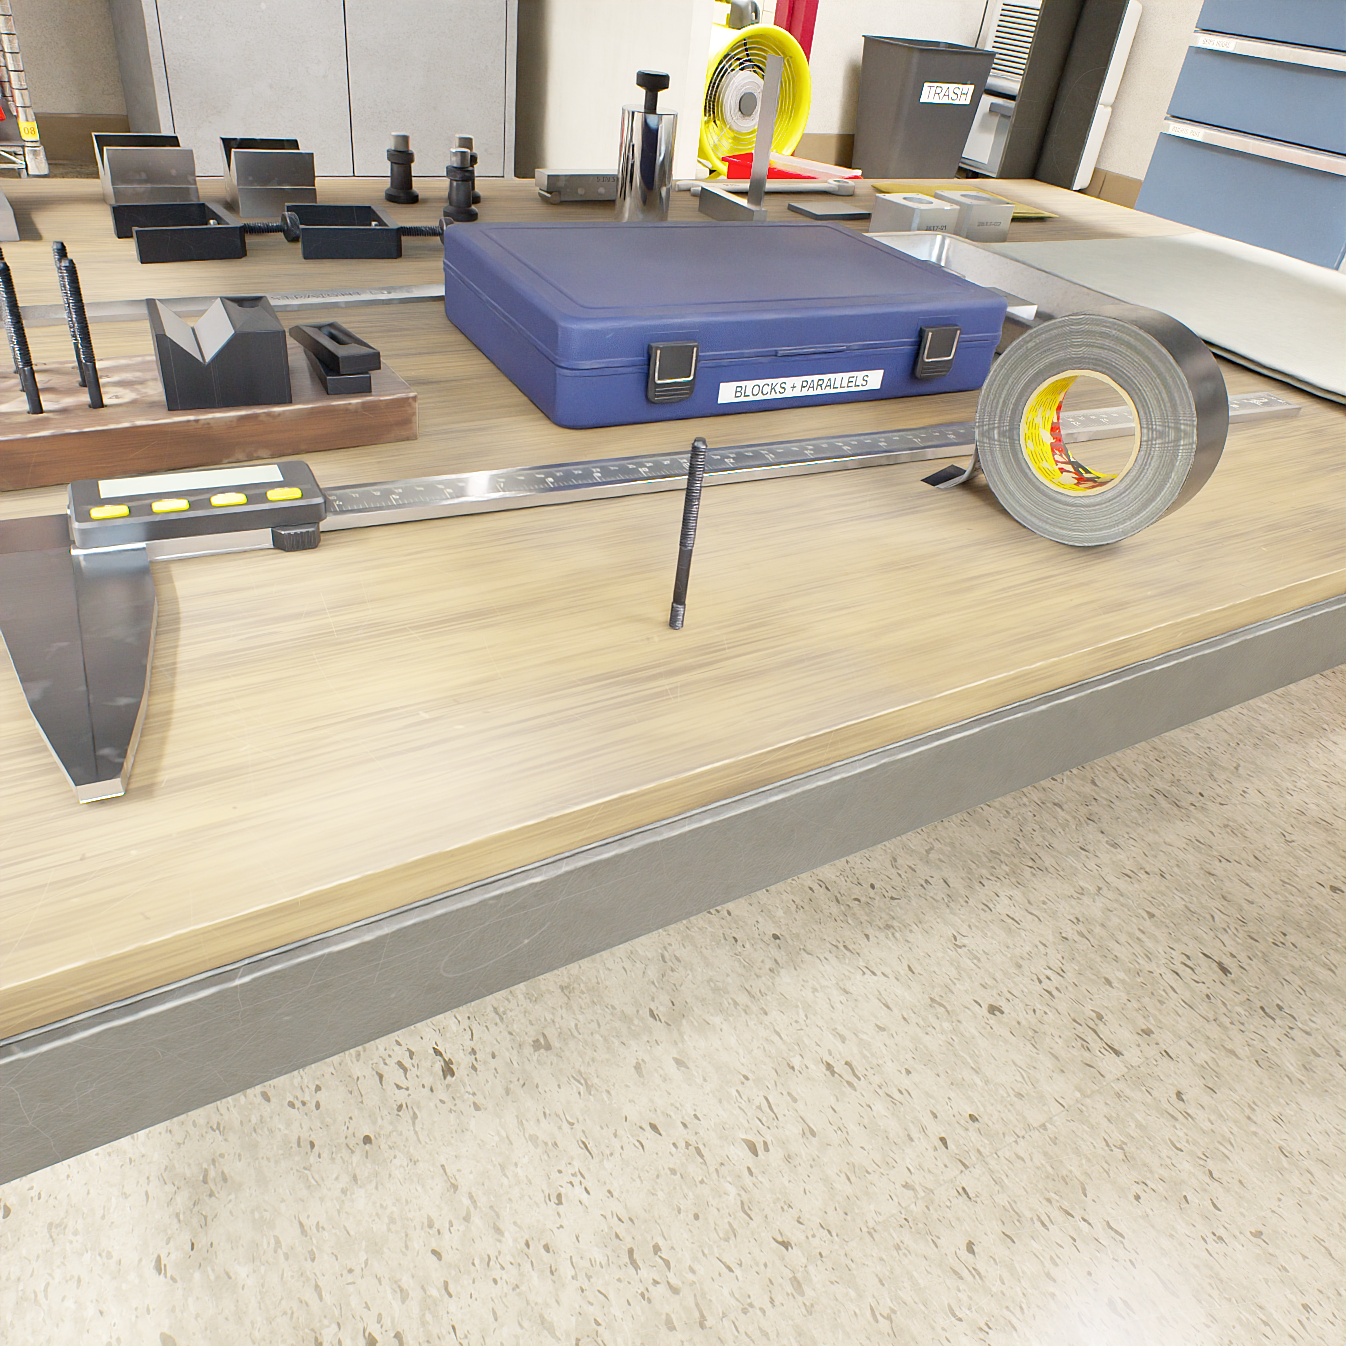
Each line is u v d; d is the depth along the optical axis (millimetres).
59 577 404
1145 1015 732
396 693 382
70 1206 553
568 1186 590
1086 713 477
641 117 933
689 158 2061
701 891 394
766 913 771
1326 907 840
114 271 737
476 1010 677
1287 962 787
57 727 335
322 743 356
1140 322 484
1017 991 737
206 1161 579
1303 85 2166
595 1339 528
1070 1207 611
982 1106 659
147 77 2071
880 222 1078
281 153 876
